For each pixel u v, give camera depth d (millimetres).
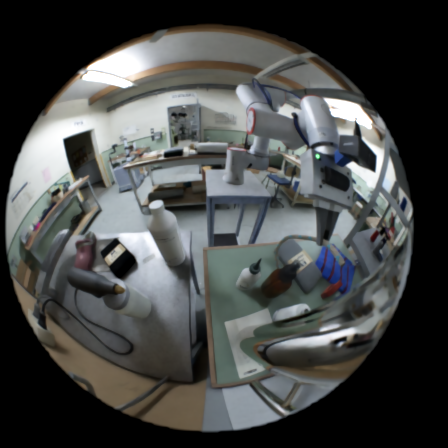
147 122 2633
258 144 560
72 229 1523
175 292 365
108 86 821
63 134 742
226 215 1968
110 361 145
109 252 430
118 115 2154
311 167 144
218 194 649
